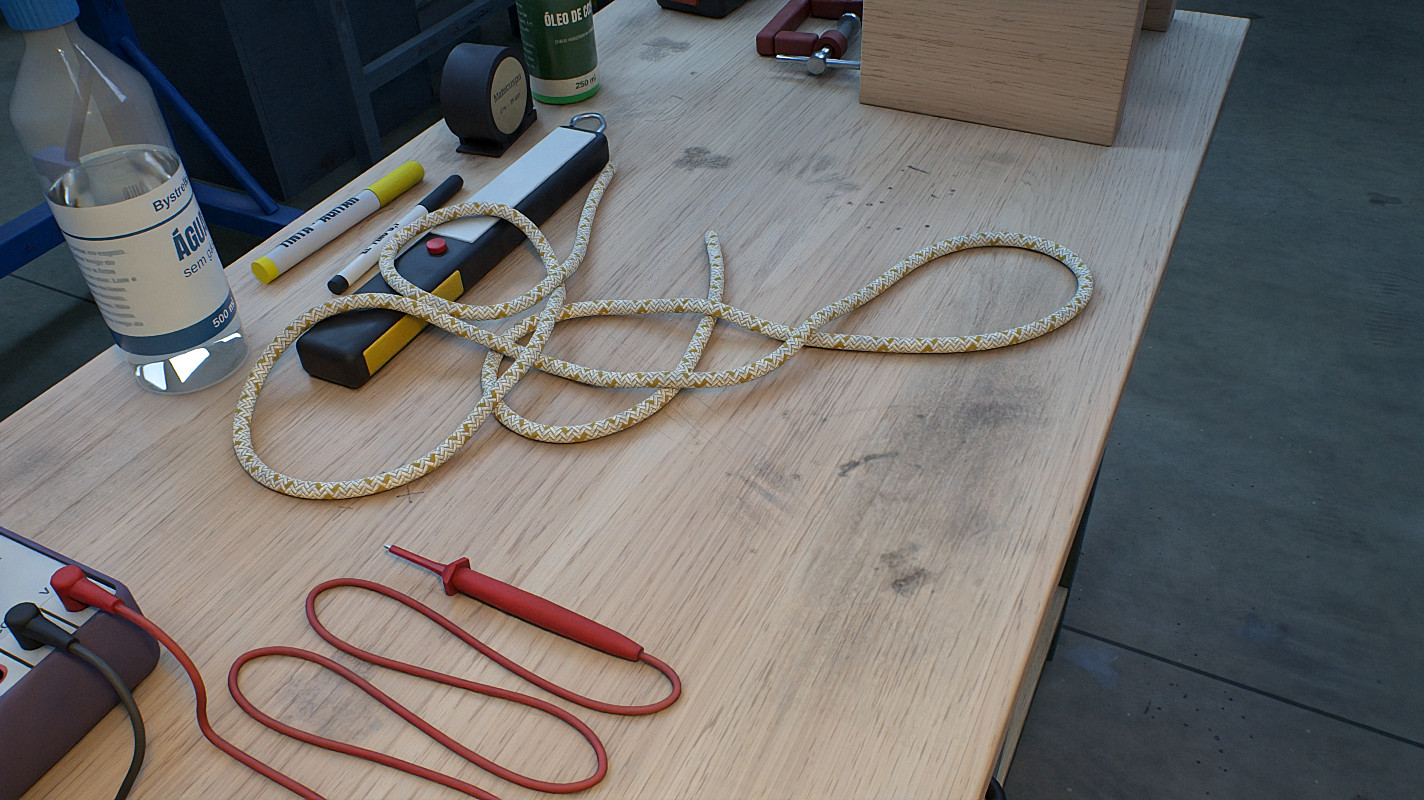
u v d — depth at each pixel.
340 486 0.543
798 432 0.573
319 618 0.492
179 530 0.537
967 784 0.418
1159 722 1.386
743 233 0.722
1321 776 1.322
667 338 0.639
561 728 0.444
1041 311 0.644
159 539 0.533
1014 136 0.807
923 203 0.741
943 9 0.784
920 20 0.796
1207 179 2.388
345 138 2.587
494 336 0.618
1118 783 1.326
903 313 0.648
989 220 0.721
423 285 0.645
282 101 2.393
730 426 0.578
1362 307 2.020
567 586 0.500
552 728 0.444
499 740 0.441
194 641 0.485
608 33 0.984
